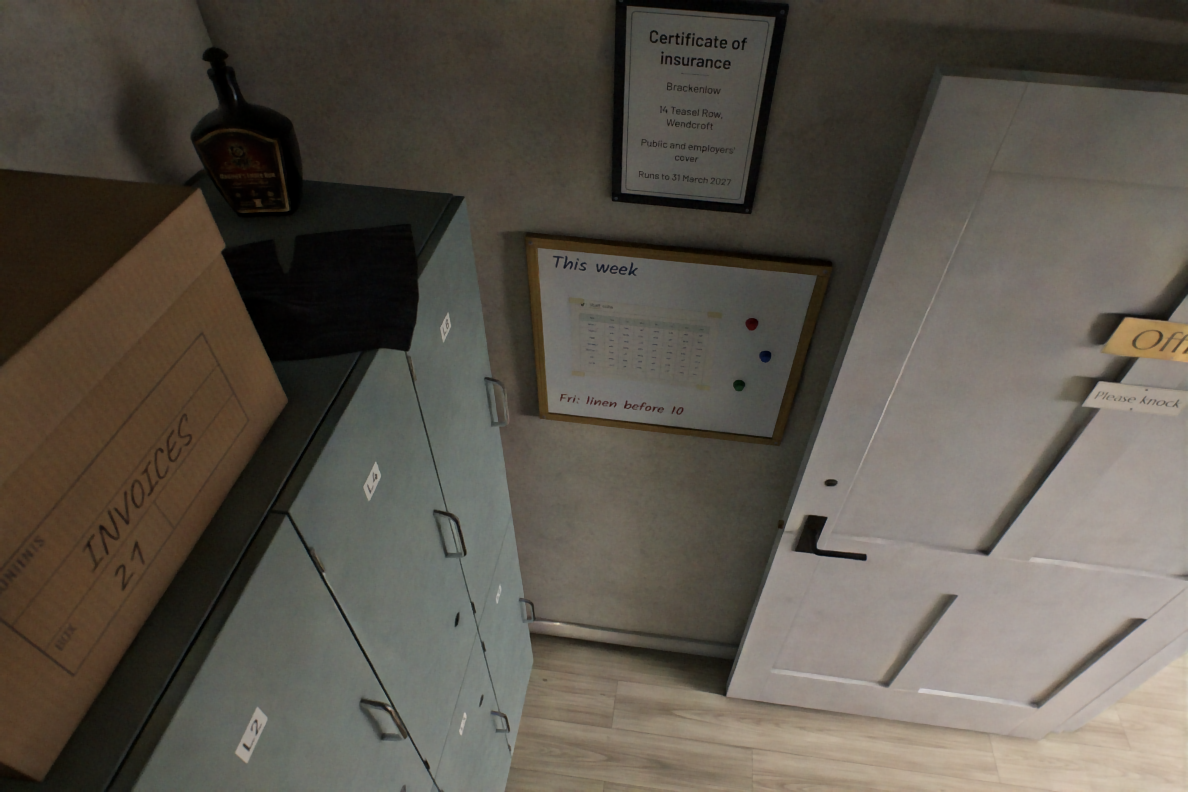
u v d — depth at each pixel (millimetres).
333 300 886
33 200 559
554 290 1358
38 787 495
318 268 933
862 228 1196
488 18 1029
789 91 1050
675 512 1854
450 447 1148
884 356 1202
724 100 1065
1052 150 921
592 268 1310
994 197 991
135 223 542
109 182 584
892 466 1422
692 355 1433
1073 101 875
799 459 1641
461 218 1075
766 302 1316
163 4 1000
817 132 1088
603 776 2135
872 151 1099
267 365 715
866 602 1807
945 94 887
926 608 1791
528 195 1230
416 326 939
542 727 2229
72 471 492
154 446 570
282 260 946
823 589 1788
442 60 1081
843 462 1410
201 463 630
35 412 454
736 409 1530
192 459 618
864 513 1543
